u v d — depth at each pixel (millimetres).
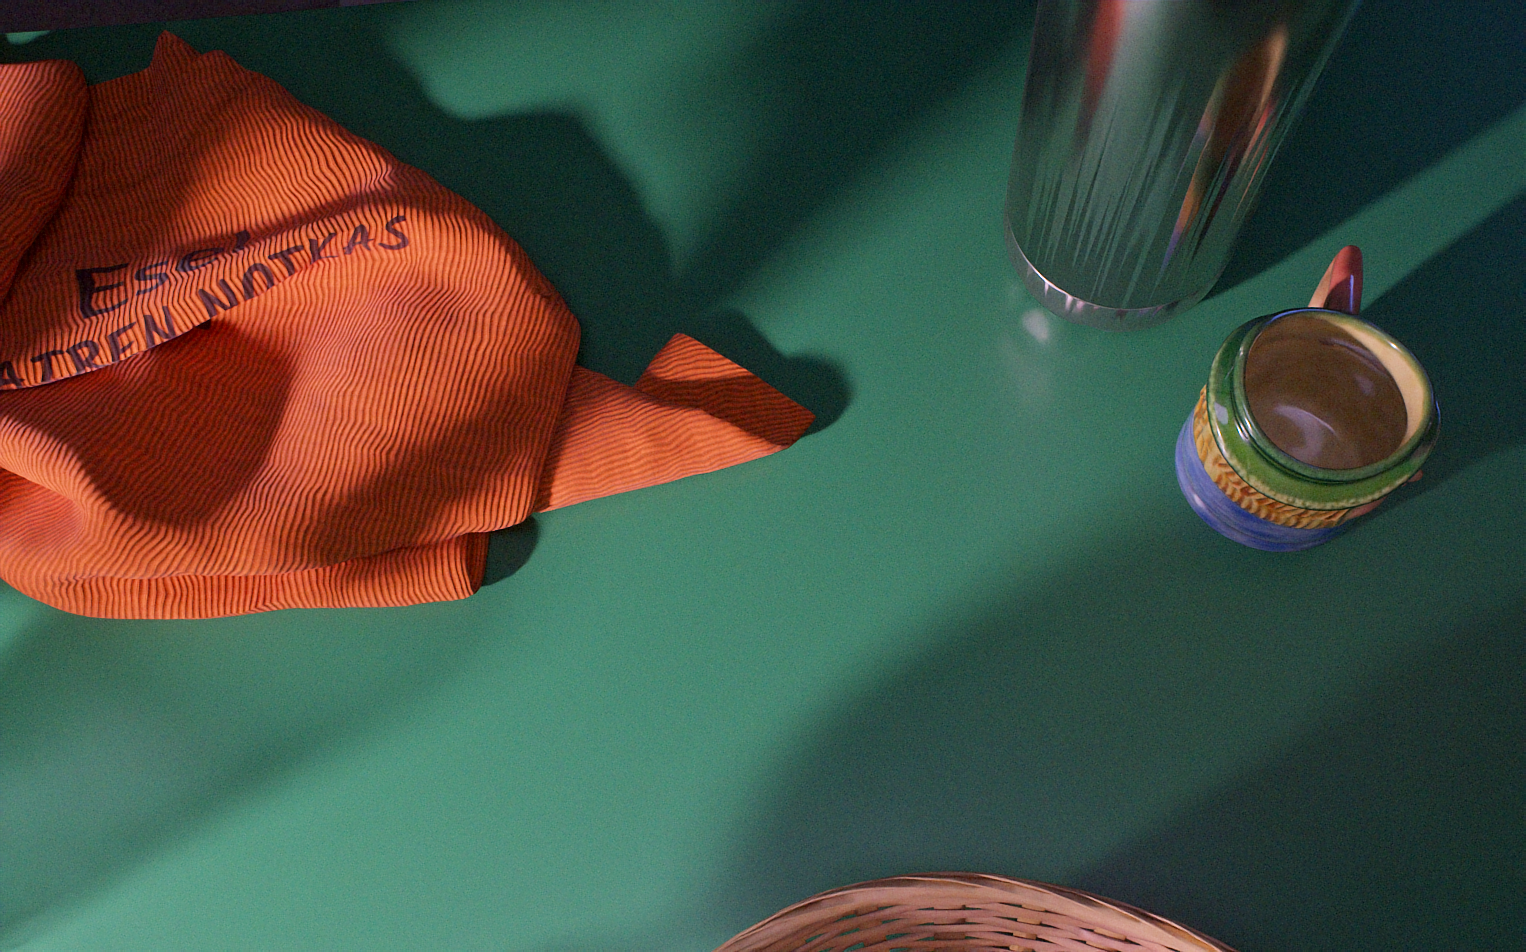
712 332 498
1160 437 488
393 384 465
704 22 527
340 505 454
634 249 505
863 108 519
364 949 447
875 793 459
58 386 471
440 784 460
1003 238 506
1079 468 486
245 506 453
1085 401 491
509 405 472
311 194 496
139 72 518
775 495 483
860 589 475
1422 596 475
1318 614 473
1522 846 455
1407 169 512
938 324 498
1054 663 469
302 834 456
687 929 449
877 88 520
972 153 514
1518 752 462
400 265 486
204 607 464
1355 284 438
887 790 459
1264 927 449
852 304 500
